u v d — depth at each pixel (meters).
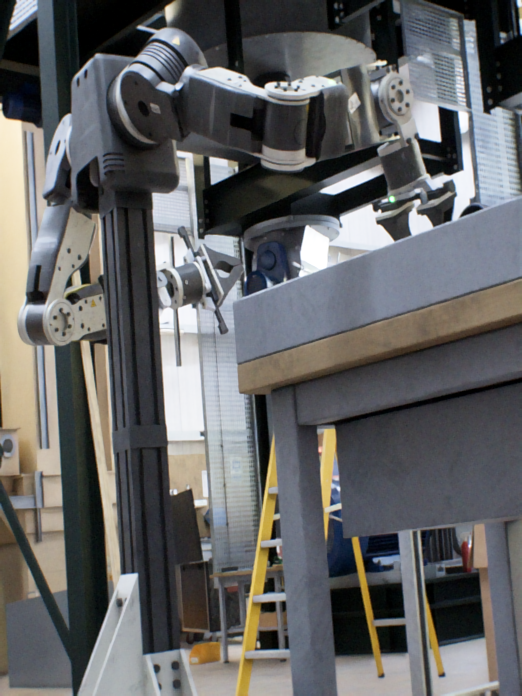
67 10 6.499
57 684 9.763
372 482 1.802
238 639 13.384
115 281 1.762
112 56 1.768
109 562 13.023
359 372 1.717
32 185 13.109
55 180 1.886
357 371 1.720
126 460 1.732
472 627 9.819
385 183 9.789
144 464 1.724
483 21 8.240
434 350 1.616
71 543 6.079
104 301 1.936
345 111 1.587
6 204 13.257
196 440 17.918
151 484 1.726
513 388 1.617
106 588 6.091
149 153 1.749
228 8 7.958
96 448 6.034
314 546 1.801
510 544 2.123
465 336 1.574
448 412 1.698
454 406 1.690
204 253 2.104
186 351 18.022
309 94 1.538
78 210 1.822
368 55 9.189
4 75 10.022
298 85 1.547
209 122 1.594
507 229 1.489
